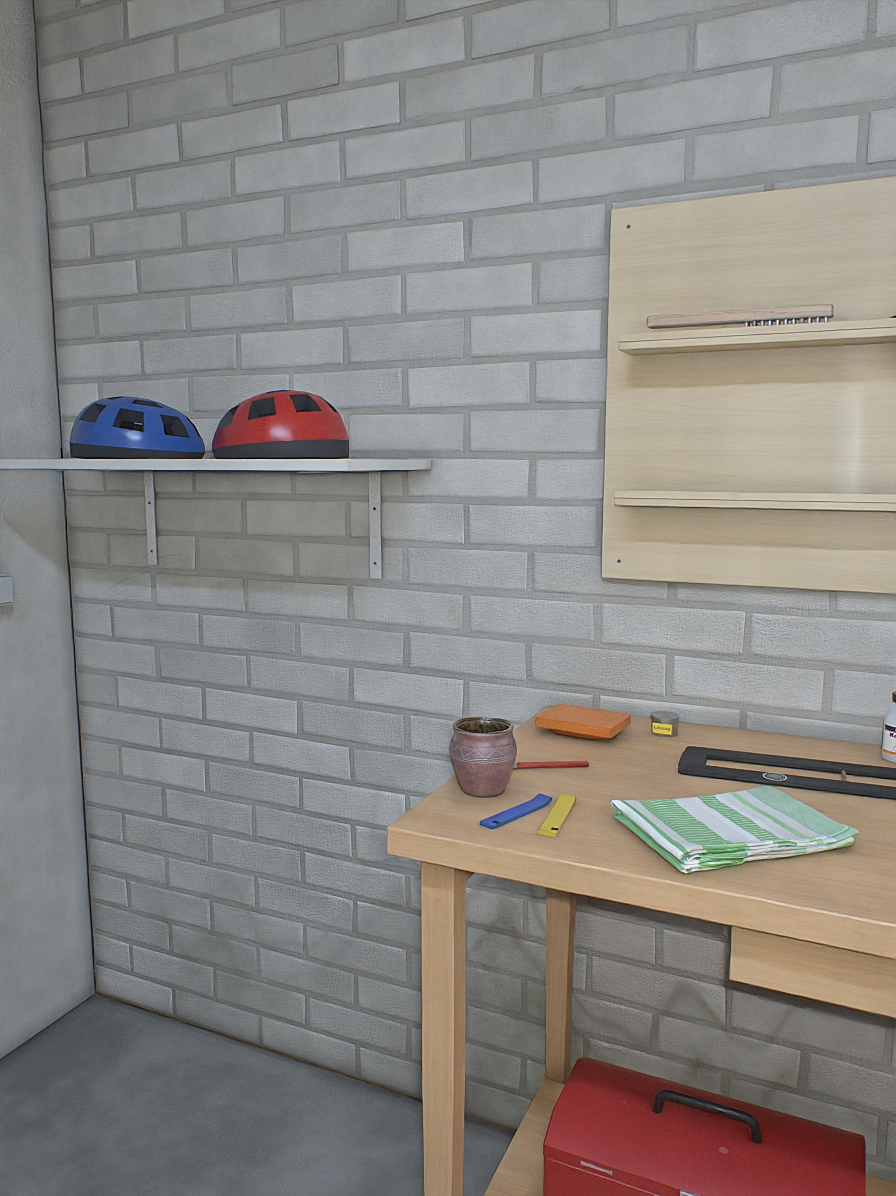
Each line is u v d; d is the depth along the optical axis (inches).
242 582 73.80
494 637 65.06
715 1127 50.27
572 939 63.22
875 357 51.70
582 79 57.10
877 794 46.12
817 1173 47.03
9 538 75.83
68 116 74.68
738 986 60.97
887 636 54.09
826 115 51.84
